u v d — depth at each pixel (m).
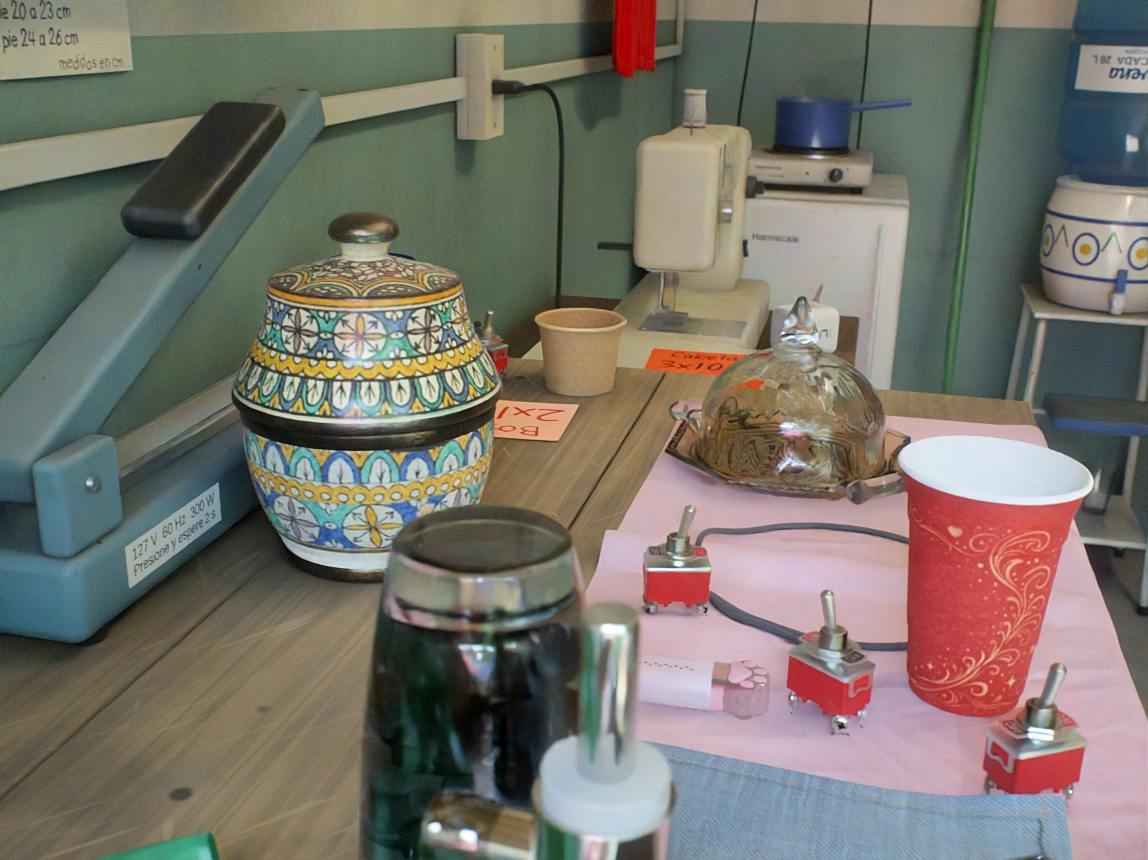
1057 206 2.484
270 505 0.658
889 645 0.605
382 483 0.630
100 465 0.578
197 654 0.590
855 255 2.341
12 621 0.579
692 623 0.615
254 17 0.931
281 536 0.679
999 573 0.518
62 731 0.526
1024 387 2.856
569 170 1.934
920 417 0.960
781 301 2.400
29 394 0.593
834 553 0.713
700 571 0.619
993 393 2.876
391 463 0.628
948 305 2.838
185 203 0.674
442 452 0.640
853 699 0.528
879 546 0.723
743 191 1.603
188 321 0.880
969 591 0.525
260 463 0.648
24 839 0.459
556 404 0.967
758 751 0.522
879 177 2.671
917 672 0.558
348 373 0.617
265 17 0.947
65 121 0.727
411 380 0.624
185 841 0.387
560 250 1.430
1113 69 2.324
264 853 0.454
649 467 0.843
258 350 0.647
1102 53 2.333
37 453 0.564
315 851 0.456
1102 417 2.406
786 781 0.499
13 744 0.517
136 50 0.789
